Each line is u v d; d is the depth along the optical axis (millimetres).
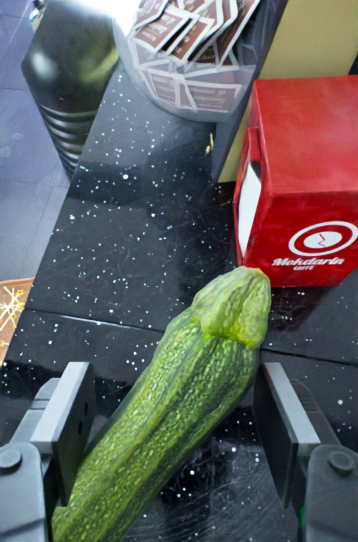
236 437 310
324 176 233
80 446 105
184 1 339
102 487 96
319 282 355
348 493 69
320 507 66
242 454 304
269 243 287
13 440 89
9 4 2221
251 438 309
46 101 1010
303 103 261
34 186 1631
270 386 103
